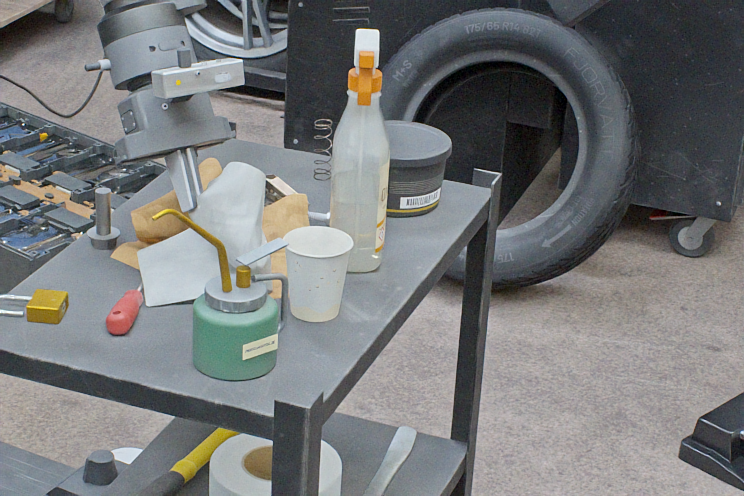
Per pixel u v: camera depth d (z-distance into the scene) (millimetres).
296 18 3901
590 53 3512
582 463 3075
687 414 3247
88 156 3830
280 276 1676
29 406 3144
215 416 1621
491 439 3130
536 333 3501
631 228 3983
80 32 4985
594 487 3008
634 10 3616
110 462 2550
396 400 3235
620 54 3664
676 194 3746
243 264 1636
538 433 3158
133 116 1747
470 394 2222
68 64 4744
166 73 1680
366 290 1834
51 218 3519
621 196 3488
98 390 1658
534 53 3556
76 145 3888
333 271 1736
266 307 1647
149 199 2011
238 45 4576
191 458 2131
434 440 2252
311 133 4004
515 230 3534
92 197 3650
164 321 1748
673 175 3731
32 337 1704
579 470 3054
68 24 5041
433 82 3620
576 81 3517
